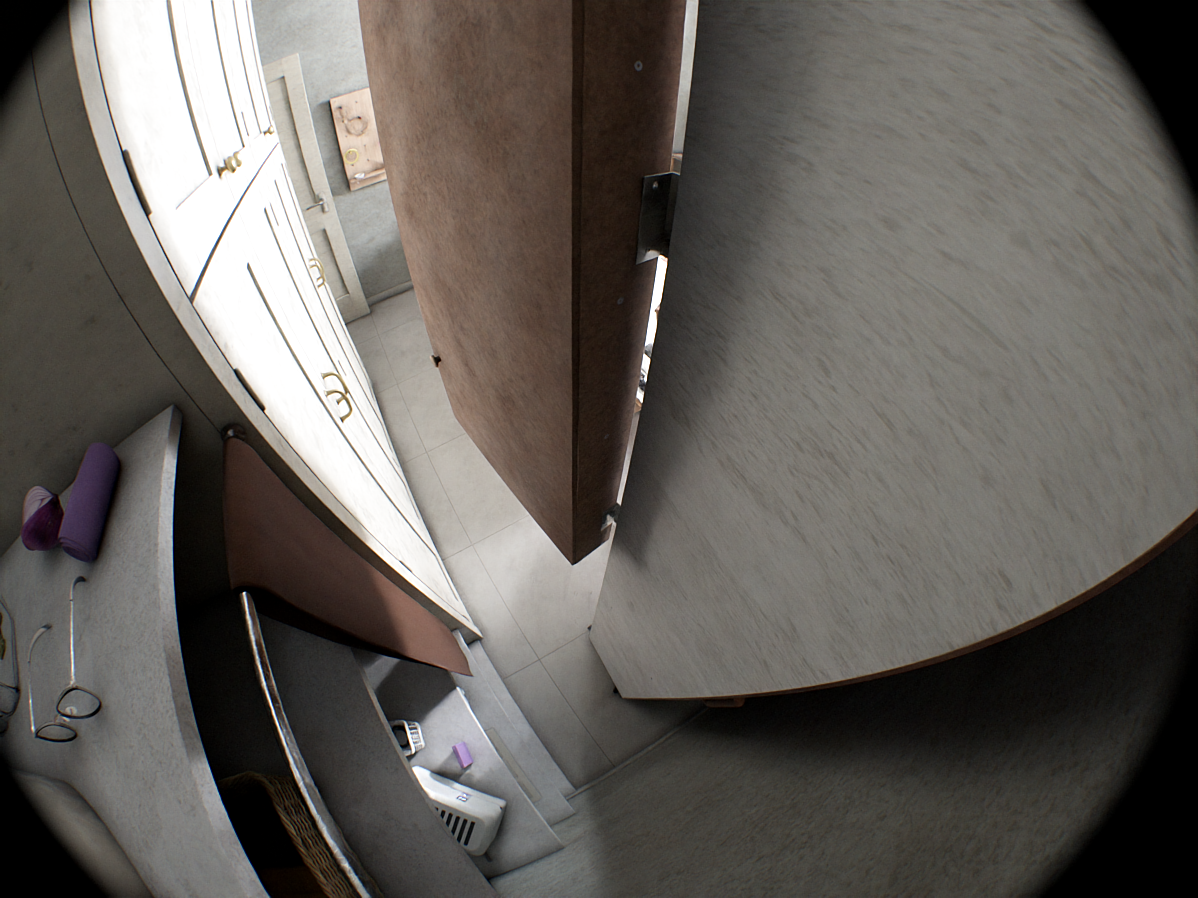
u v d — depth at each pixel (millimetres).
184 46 192
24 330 103
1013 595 83
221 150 405
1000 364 81
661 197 214
